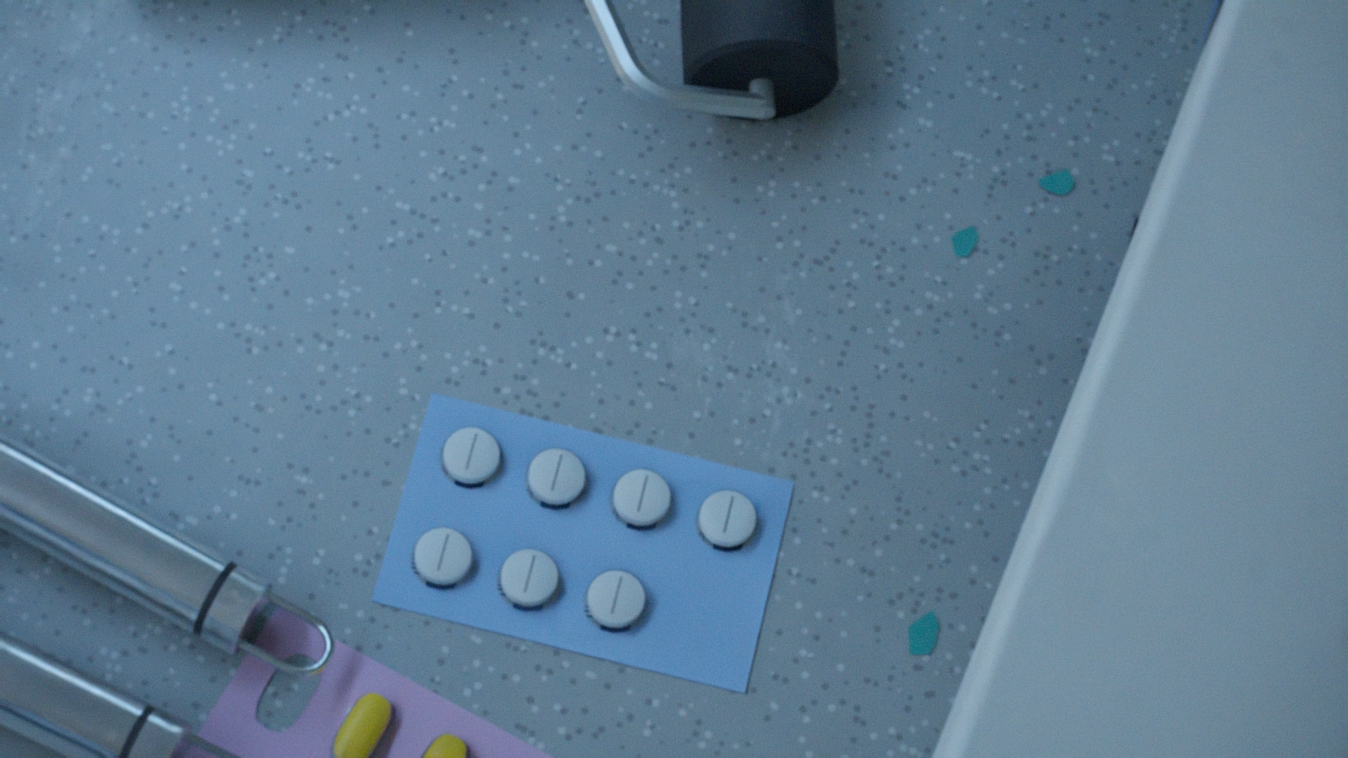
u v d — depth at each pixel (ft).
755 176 2.549
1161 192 0.761
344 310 2.472
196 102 2.540
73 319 2.452
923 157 2.568
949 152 2.571
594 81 2.575
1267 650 0.711
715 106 2.486
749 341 2.487
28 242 2.477
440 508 2.407
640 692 2.359
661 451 2.440
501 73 2.572
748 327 2.492
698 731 2.349
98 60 2.550
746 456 2.446
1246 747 0.701
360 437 2.429
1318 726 0.704
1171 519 0.723
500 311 2.482
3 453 2.318
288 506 2.400
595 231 2.517
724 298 2.501
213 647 2.349
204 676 2.339
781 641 2.384
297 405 2.436
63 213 2.490
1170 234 0.754
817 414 2.465
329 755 2.318
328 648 2.320
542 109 2.560
